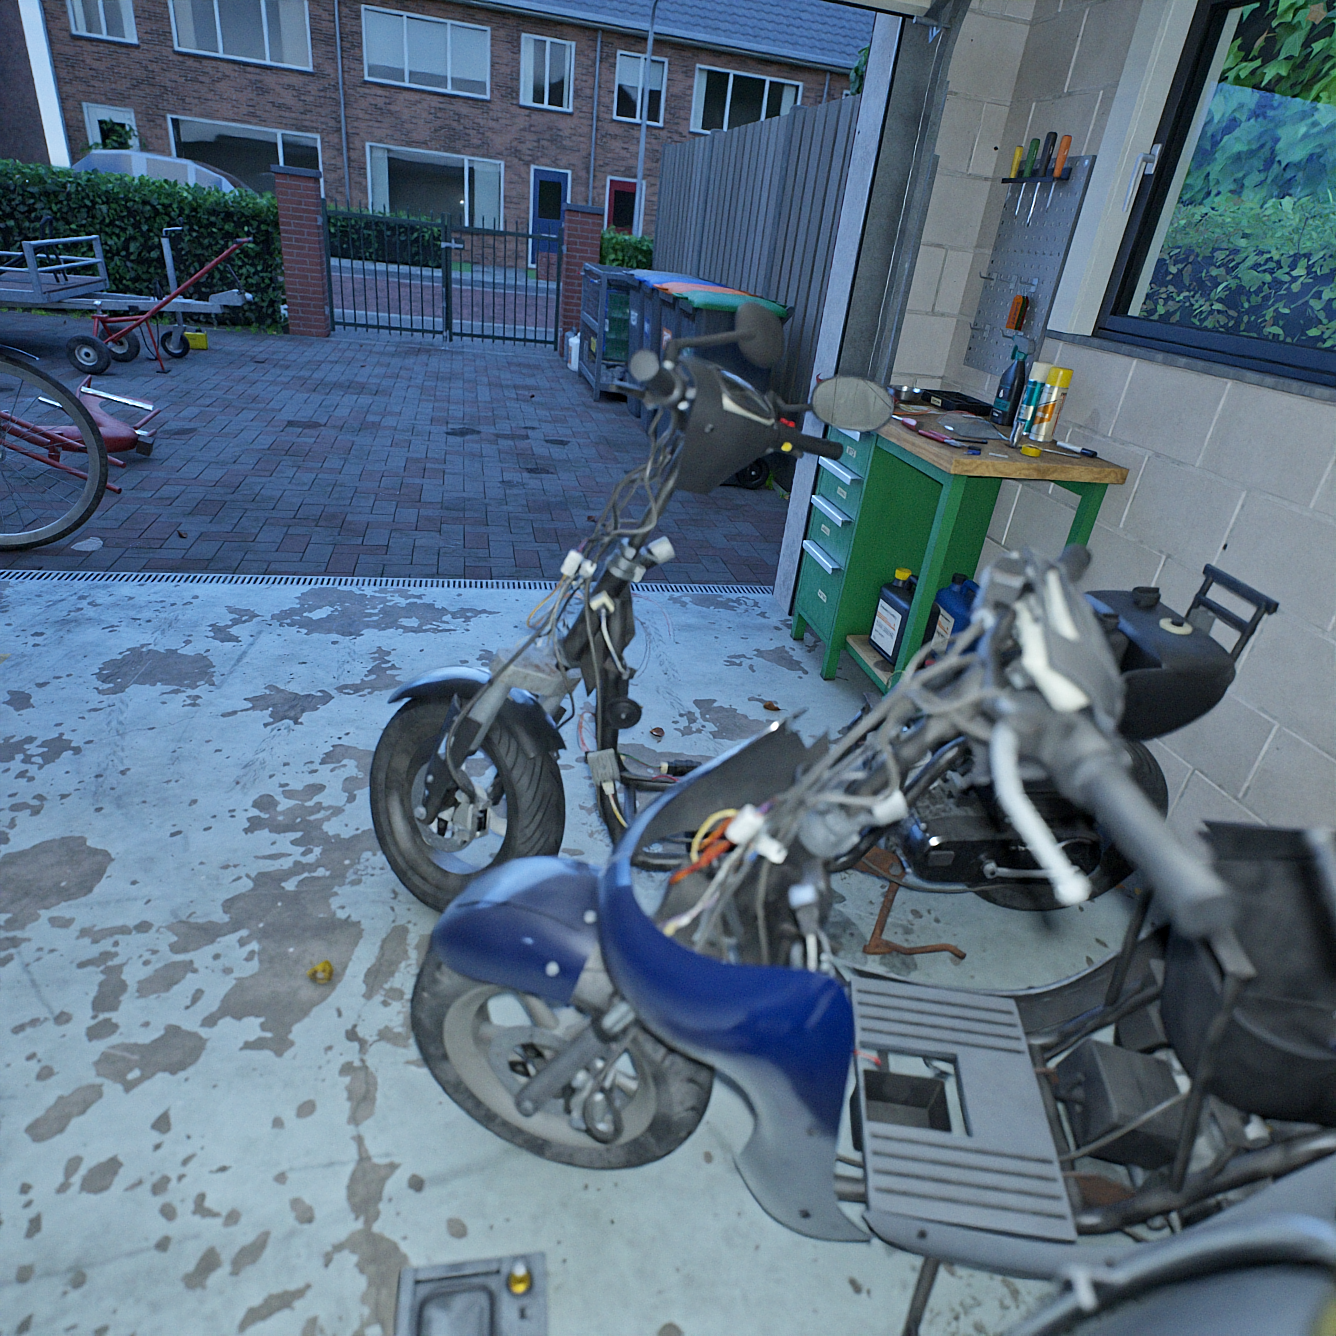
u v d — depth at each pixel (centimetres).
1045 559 83.5
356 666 264.7
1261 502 184.8
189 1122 132.3
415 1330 93.7
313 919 171.6
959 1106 150.2
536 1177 130.8
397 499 414.6
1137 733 154.3
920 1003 133.4
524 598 325.7
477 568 347.7
